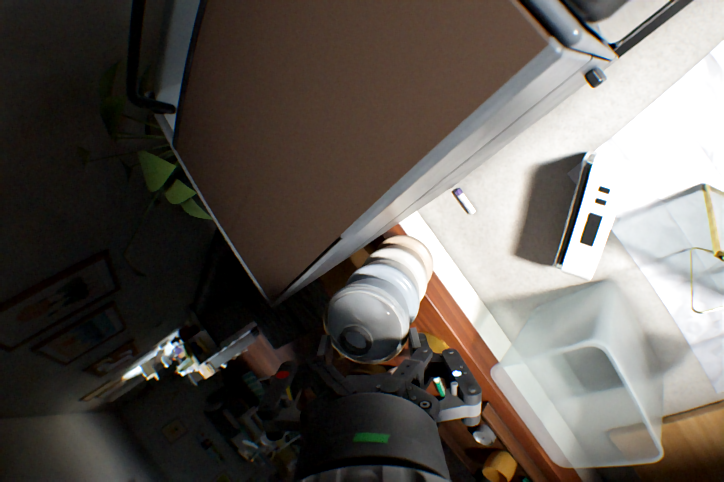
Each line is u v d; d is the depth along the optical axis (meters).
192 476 6.184
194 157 0.267
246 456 3.913
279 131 0.182
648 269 0.385
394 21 0.115
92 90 0.487
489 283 0.559
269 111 0.180
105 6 0.376
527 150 0.431
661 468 0.449
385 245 0.425
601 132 0.362
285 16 0.144
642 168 0.347
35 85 0.382
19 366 1.076
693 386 0.389
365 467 0.110
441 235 0.580
